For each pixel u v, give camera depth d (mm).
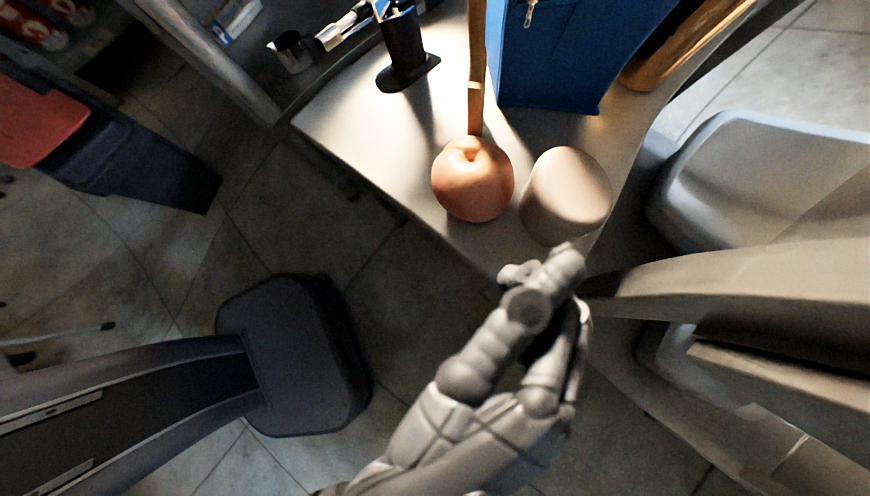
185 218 1109
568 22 173
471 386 79
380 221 949
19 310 1155
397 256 925
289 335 675
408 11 228
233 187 1071
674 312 153
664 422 545
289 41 434
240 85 334
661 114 872
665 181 499
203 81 1277
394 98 338
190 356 454
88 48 1205
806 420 115
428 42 352
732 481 676
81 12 1180
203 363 481
